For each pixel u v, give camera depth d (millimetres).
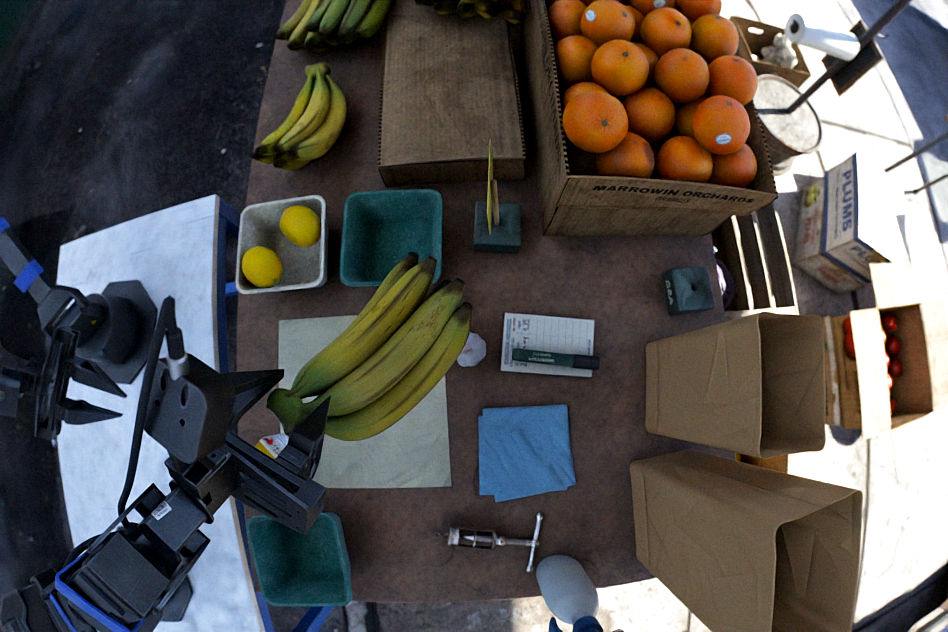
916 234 1432
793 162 1455
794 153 1284
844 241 1108
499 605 1233
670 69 426
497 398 607
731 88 424
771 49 1359
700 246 640
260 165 666
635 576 563
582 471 590
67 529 1243
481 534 577
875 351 914
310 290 632
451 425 602
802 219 1398
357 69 695
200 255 661
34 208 1476
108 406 621
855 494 264
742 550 297
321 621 806
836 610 260
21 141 1556
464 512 583
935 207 1460
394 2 644
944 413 1293
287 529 575
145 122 1523
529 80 641
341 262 560
